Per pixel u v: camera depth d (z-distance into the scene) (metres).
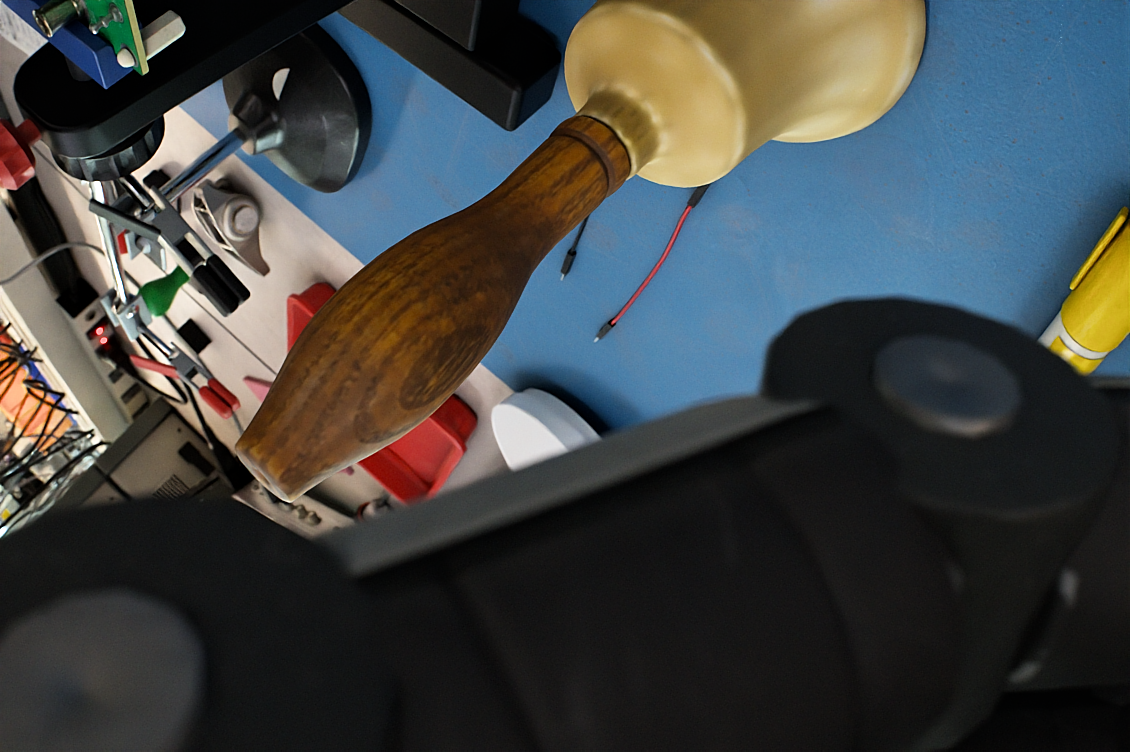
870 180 0.226
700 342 0.327
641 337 0.349
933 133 0.203
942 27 0.182
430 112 0.330
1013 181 0.198
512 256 0.152
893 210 0.228
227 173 0.501
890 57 0.187
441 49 0.255
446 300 0.142
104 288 0.988
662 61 0.167
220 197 0.487
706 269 0.295
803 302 0.277
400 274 0.142
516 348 0.423
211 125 0.463
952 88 0.191
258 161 0.457
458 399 0.514
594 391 0.405
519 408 0.420
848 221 0.241
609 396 0.399
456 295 0.143
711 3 0.167
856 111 0.202
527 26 0.261
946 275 0.231
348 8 0.268
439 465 0.621
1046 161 0.188
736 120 0.171
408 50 0.265
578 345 0.384
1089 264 0.187
